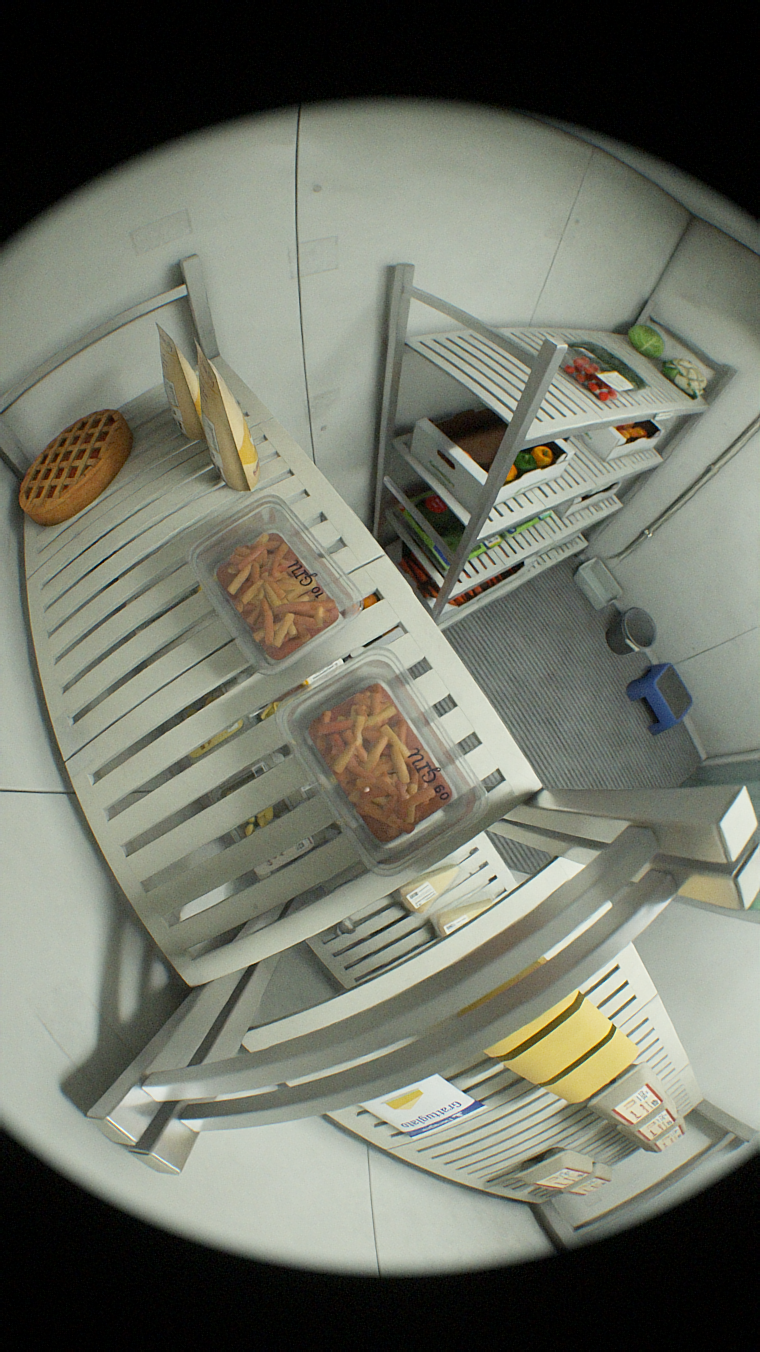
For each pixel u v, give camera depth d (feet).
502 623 6.744
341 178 0.668
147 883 1.144
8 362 0.690
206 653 1.263
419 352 2.291
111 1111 0.236
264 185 0.566
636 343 2.706
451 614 5.795
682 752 6.519
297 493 1.436
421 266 1.683
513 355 1.610
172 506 1.385
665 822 0.565
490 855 2.567
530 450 3.733
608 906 1.172
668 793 0.634
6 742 0.917
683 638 5.883
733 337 1.778
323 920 1.107
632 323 2.872
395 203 0.992
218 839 2.481
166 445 1.461
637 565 6.074
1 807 0.751
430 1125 0.842
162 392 1.563
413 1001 0.538
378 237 1.300
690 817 0.506
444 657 1.323
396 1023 0.504
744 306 1.222
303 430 3.002
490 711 1.296
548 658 6.671
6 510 1.273
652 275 1.856
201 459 1.446
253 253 1.108
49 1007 0.442
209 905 1.768
